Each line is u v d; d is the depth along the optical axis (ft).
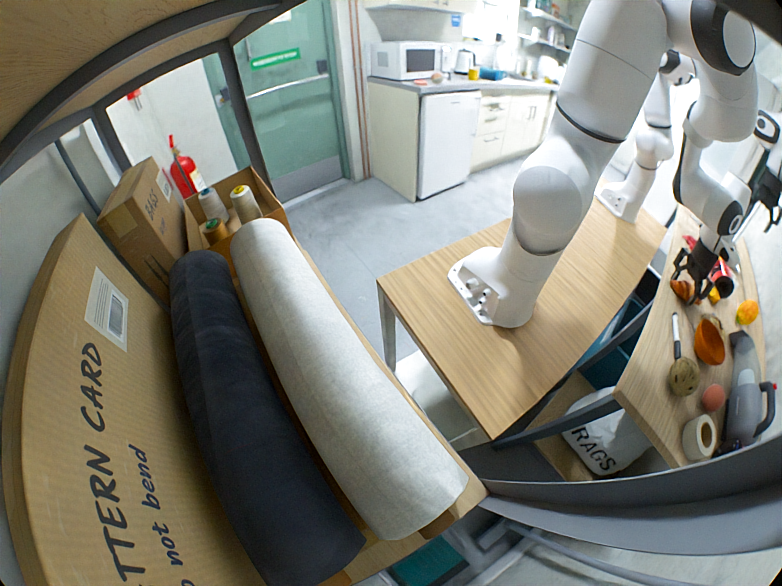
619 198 2.542
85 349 0.457
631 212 2.497
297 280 1.046
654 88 1.425
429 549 2.470
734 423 0.584
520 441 2.494
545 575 1.390
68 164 0.723
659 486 0.247
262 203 2.306
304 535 0.497
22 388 0.175
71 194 0.820
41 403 0.212
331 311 0.999
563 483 0.563
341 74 5.087
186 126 3.808
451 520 0.610
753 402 0.494
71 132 0.778
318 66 4.660
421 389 3.472
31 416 0.166
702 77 0.360
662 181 4.658
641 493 0.292
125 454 0.420
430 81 4.798
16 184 0.326
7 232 0.295
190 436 0.809
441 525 0.591
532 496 0.786
